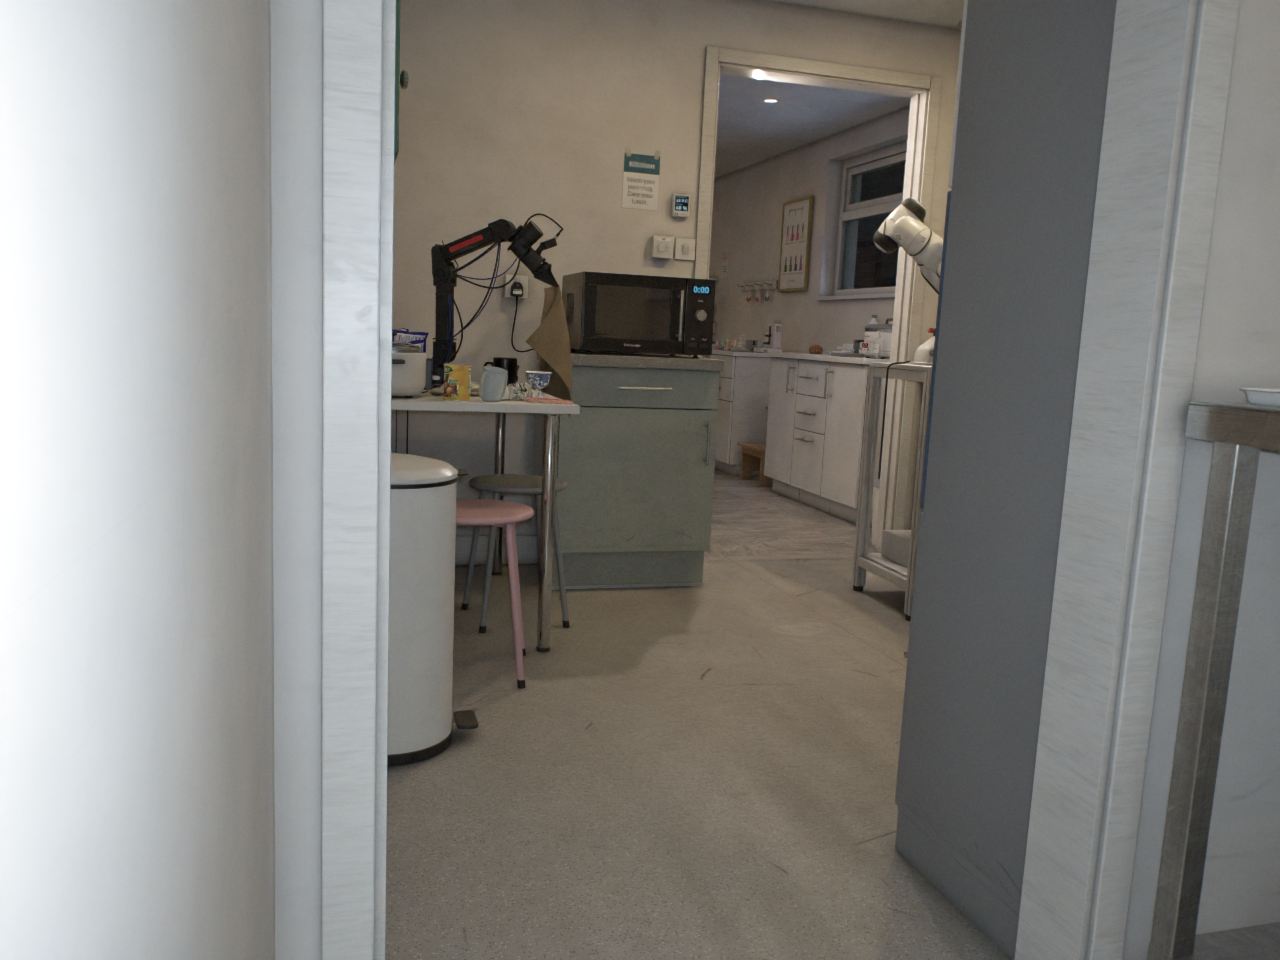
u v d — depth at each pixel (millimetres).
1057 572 1403
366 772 1038
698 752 2353
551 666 2905
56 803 229
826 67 4199
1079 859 1359
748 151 7405
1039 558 1545
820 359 5651
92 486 261
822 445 5668
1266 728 1398
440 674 2251
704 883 1790
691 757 2323
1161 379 1246
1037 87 1554
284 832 1035
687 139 4091
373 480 996
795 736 2475
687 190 4123
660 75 4022
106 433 277
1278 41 1235
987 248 1672
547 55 3888
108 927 282
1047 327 1530
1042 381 1540
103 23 271
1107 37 1413
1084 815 1351
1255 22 1221
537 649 3038
